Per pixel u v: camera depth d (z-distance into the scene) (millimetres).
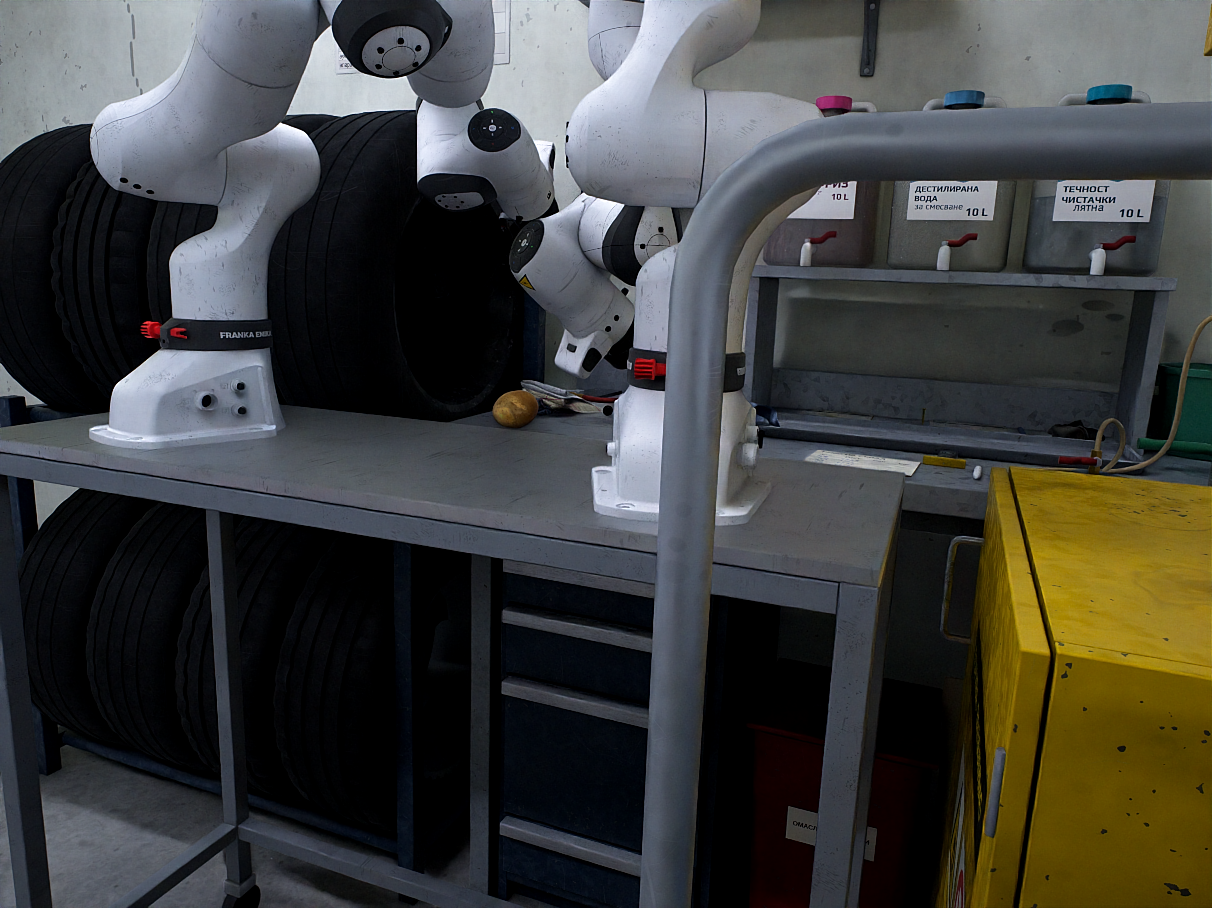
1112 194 1293
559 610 1436
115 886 1604
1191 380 1341
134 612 1653
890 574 996
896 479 959
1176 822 504
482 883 1587
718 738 1377
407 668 1492
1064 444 1399
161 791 1896
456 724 1869
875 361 1705
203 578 1640
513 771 1516
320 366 1380
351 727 1464
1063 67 1503
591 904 1527
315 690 1487
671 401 318
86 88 2359
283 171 1052
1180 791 500
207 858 1419
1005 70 1537
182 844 1726
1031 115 261
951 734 1469
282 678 1516
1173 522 818
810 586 676
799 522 770
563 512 773
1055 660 515
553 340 1961
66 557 1756
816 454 1274
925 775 1312
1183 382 1108
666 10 787
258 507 869
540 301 1095
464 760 1809
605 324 1121
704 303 307
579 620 1405
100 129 949
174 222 1438
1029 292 1583
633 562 728
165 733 1681
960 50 1558
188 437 997
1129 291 1524
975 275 1385
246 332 1053
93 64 2335
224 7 826
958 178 275
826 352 1738
